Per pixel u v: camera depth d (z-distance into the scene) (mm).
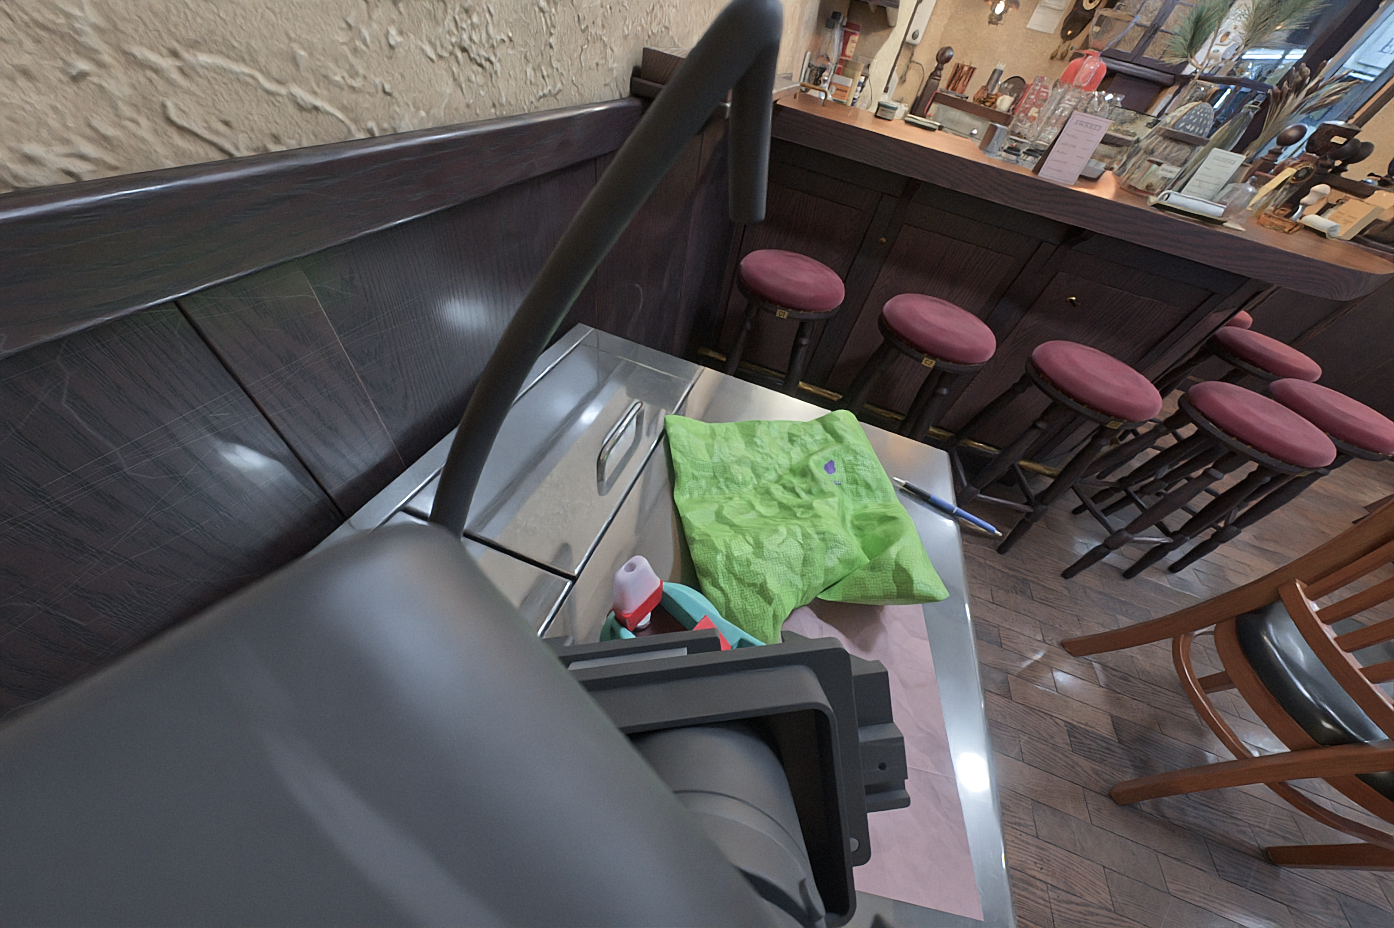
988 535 1599
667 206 877
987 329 1197
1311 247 1122
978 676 383
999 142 1241
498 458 446
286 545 348
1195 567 1689
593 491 440
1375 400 2516
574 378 556
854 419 568
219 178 228
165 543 271
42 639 233
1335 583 822
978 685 377
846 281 1470
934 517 508
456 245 405
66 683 249
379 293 349
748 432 537
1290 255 1001
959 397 1626
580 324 648
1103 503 1859
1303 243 1149
